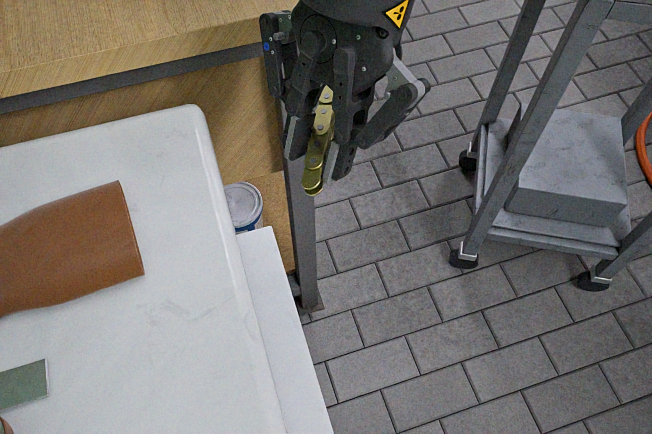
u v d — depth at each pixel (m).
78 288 0.450
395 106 0.351
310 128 0.429
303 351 0.456
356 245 1.421
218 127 0.750
